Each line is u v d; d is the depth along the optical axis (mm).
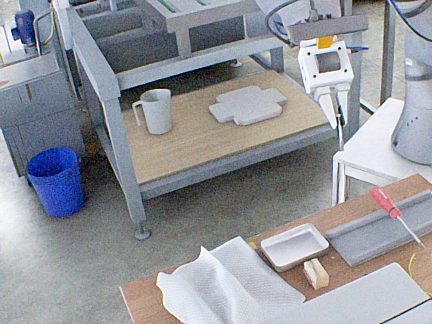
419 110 1545
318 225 1253
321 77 885
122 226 2558
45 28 3355
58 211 2622
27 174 2564
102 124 2941
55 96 2636
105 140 2802
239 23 3596
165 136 2727
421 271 1109
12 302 2219
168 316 1079
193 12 1960
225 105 2869
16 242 2529
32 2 3227
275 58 3176
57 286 2278
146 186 2435
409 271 1108
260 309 1063
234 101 2895
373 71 3604
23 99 2570
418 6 1295
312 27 815
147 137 2736
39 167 2672
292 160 2859
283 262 1168
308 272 1112
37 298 2229
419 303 422
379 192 1241
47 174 2723
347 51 908
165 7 2082
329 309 429
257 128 2709
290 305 1065
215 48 2136
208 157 2545
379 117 1830
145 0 2130
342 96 889
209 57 2111
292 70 3702
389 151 1667
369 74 3572
